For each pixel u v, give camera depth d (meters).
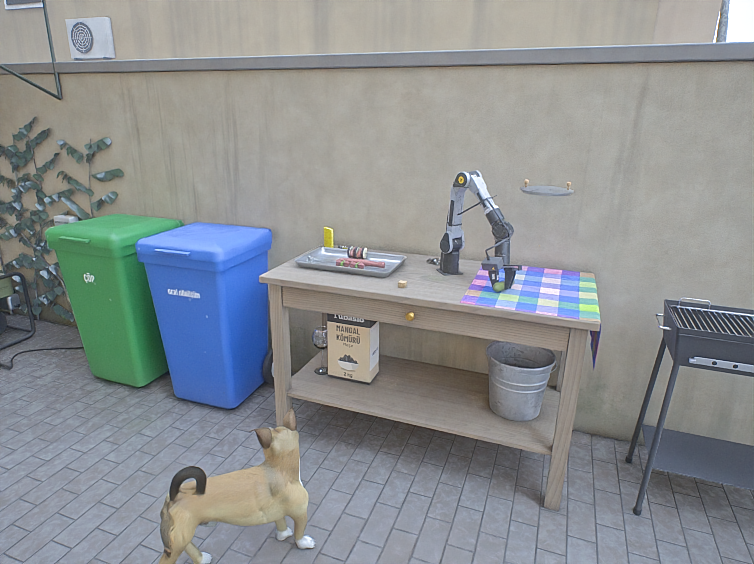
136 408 2.577
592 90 2.003
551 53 1.999
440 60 2.154
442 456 2.247
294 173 2.580
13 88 3.095
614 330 2.242
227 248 2.248
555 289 1.970
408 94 2.262
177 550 1.510
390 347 2.678
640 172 2.027
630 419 2.333
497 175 2.227
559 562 1.721
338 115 2.407
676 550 1.776
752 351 1.657
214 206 2.817
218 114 2.638
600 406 2.365
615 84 1.970
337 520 1.885
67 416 2.501
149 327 2.707
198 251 2.216
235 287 2.371
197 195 2.837
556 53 1.993
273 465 1.645
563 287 1.995
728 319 1.908
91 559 1.707
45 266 3.430
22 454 2.221
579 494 2.033
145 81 2.739
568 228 2.186
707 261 2.034
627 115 1.986
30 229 3.383
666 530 1.861
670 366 2.202
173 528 1.491
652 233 2.076
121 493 2.003
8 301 3.252
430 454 2.260
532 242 2.258
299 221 2.652
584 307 1.788
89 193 3.091
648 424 2.310
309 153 2.518
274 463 1.649
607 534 1.840
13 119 3.171
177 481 1.504
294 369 2.953
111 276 2.489
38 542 1.771
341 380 2.376
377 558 1.726
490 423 2.060
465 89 2.171
